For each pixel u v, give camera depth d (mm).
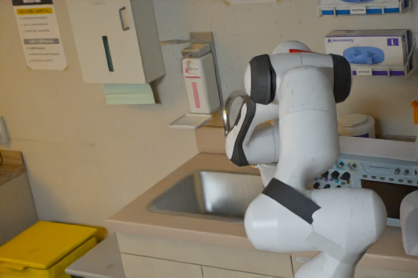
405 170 2149
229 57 2838
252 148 2038
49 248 3241
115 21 2875
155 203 2669
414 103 2372
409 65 2467
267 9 2694
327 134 1544
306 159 1525
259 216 1512
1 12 3322
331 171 2298
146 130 3154
